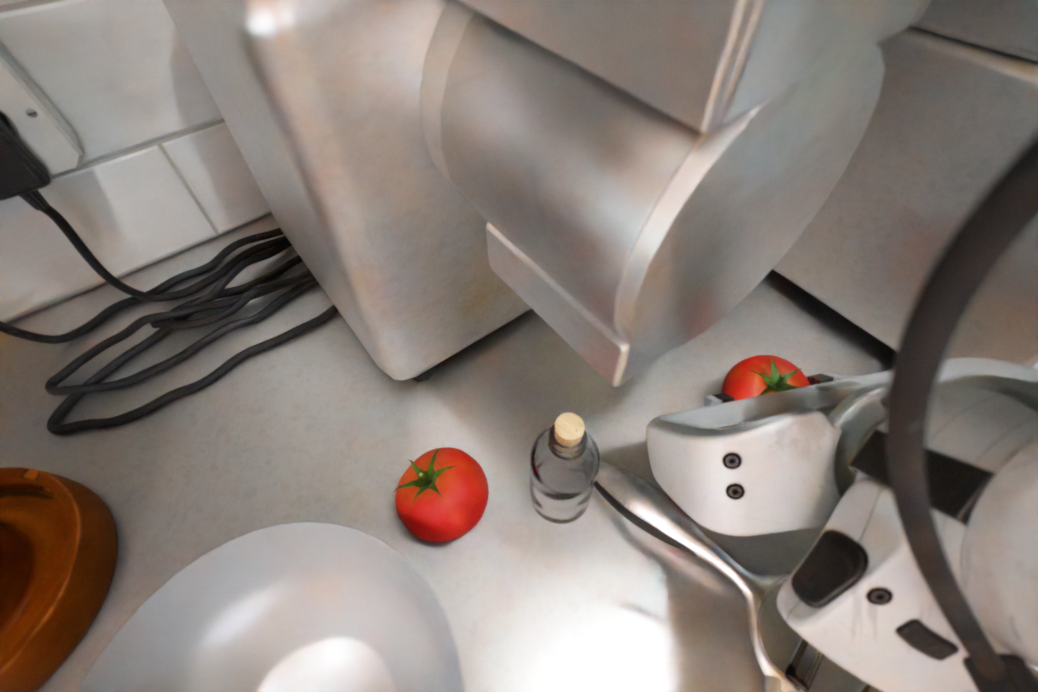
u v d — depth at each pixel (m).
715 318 0.233
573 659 0.279
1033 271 0.286
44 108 0.334
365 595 0.280
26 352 0.419
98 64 0.365
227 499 0.339
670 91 0.126
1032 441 0.148
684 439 0.241
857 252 0.359
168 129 0.415
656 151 0.144
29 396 0.393
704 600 0.294
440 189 0.264
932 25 0.269
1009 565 0.142
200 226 0.482
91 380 0.392
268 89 0.196
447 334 0.352
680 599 0.295
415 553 0.315
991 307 0.310
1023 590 0.140
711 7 0.107
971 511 0.152
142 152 0.415
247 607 0.273
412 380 0.391
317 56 0.187
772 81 0.127
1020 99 0.256
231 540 0.248
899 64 0.287
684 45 0.117
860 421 0.232
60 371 0.395
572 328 0.248
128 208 0.435
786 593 0.202
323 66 0.190
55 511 0.323
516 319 0.424
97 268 0.395
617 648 0.281
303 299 0.445
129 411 0.375
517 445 0.357
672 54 0.121
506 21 0.164
